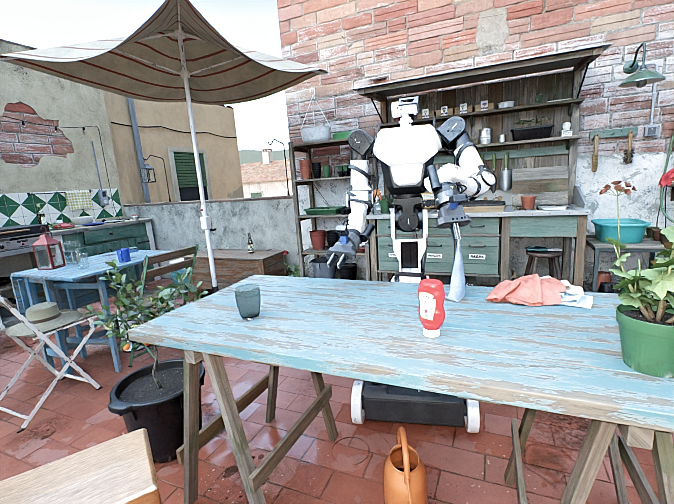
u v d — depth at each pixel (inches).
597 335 36.43
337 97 139.95
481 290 52.48
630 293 28.71
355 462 60.82
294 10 139.51
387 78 131.41
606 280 109.06
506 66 94.09
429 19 121.73
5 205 152.53
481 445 62.66
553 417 68.37
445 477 56.61
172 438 62.69
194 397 49.56
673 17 98.30
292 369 92.61
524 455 59.91
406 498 47.65
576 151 110.80
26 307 97.34
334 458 62.00
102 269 91.47
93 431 73.52
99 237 166.57
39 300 100.61
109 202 193.45
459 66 121.17
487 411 71.40
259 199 163.98
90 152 184.06
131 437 43.77
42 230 145.87
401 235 118.54
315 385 65.02
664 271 28.69
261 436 68.70
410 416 65.77
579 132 111.90
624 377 29.07
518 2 111.25
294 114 148.89
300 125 148.75
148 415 59.96
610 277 109.27
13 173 154.93
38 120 163.33
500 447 61.92
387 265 122.59
